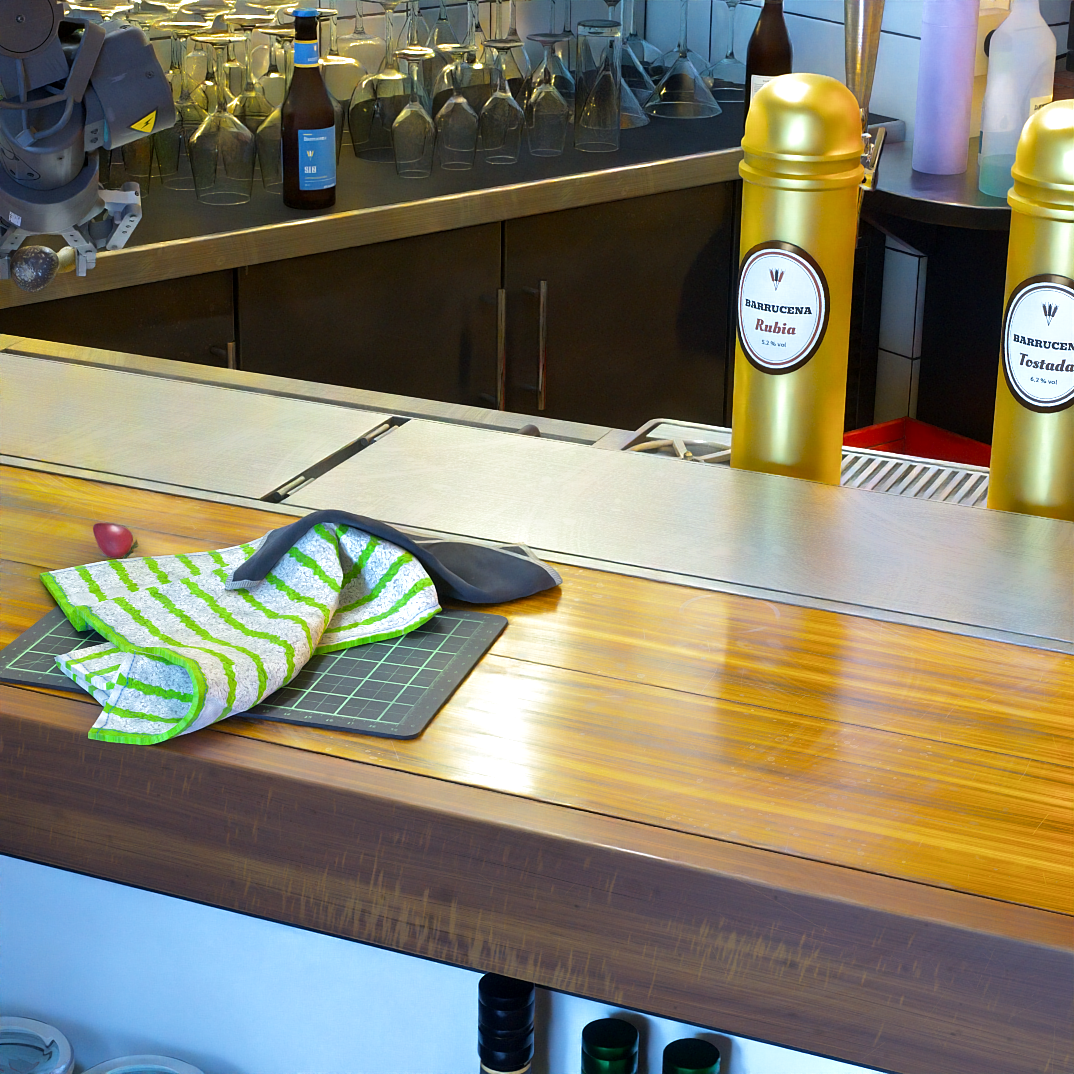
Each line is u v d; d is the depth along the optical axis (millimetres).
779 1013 1264
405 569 1537
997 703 1444
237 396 1947
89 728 1395
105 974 1608
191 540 1665
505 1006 1414
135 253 2779
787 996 1259
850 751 1383
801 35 3619
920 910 1220
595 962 1300
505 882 1307
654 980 1289
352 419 1899
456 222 3048
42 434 1855
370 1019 1531
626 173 3197
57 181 1655
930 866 1261
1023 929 1204
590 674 1473
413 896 1335
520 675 1471
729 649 1511
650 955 1285
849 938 1234
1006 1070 1222
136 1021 1610
